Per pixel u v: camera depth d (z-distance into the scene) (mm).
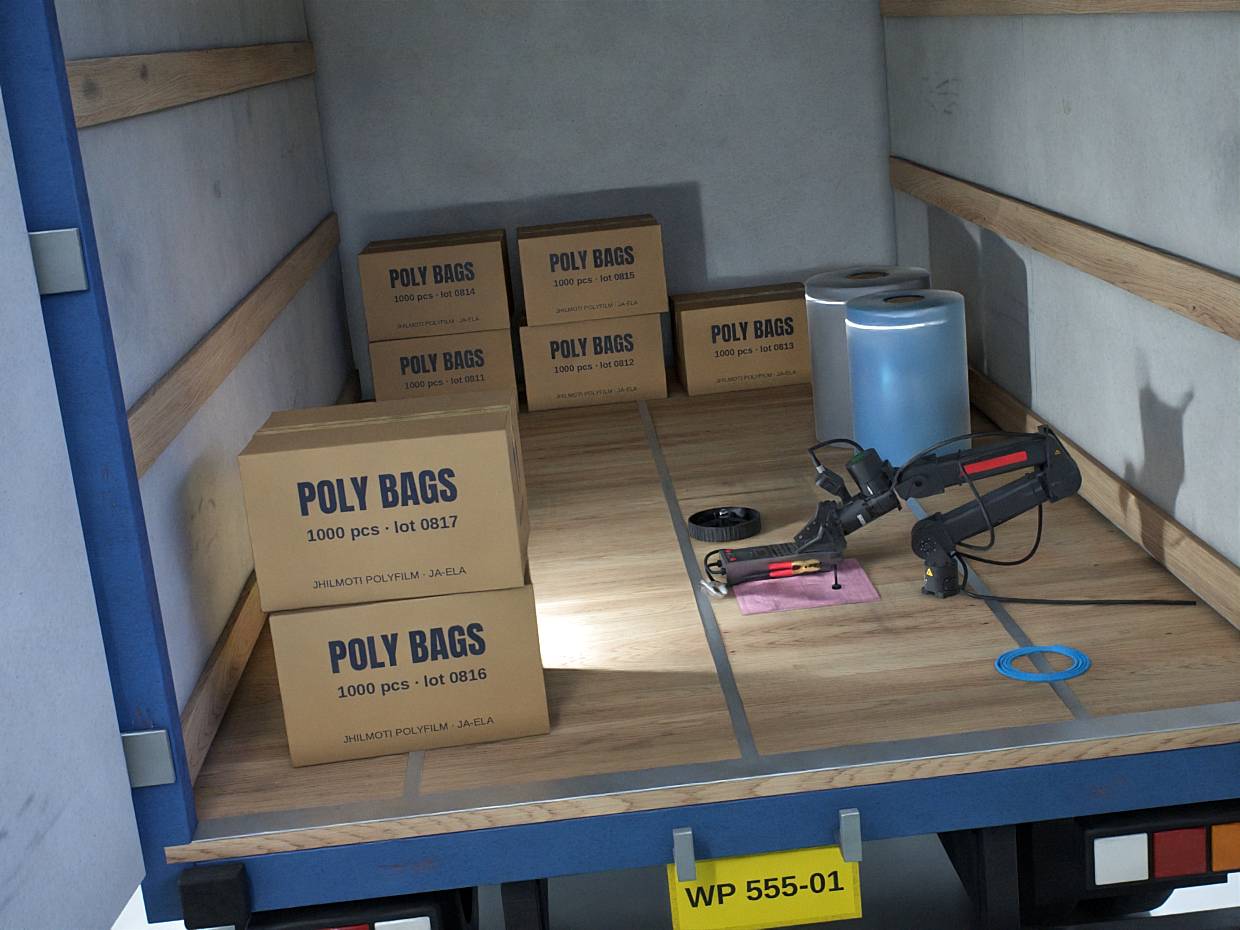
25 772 2052
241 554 3241
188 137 3172
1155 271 3013
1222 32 2655
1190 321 2922
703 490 3983
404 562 2613
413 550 2609
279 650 2622
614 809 2479
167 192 2944
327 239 4864
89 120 2411
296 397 4109
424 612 2633
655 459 4295
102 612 2359
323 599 2625
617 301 4885
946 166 4556
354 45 5092
